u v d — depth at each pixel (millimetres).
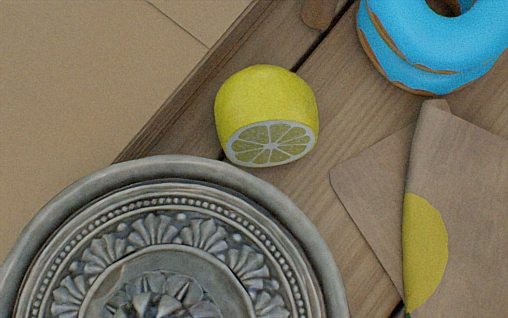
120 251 257
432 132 411
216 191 277
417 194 412
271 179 431
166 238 259
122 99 390
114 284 251
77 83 391
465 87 451
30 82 390
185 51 399
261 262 263
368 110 445
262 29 453
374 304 416
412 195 412
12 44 395
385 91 448
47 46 395
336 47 454
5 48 394
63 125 385
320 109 443
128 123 387
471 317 392
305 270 271
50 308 256
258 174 431
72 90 390
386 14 389
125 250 257
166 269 252
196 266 254
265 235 272
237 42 440
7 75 390
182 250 257
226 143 393
